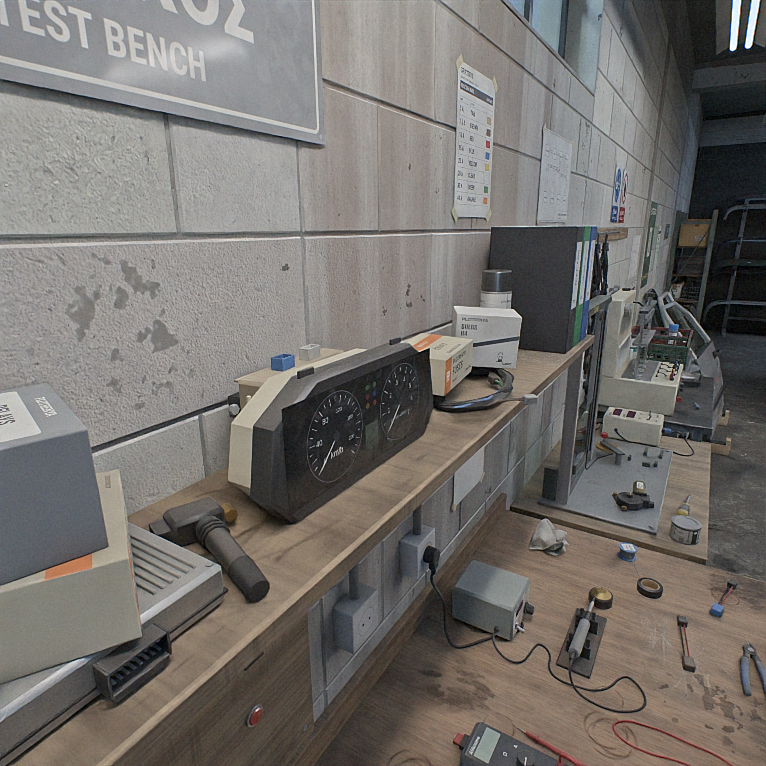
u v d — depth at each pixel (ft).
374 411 2.039
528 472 6.573
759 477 12.694
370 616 3.133
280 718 2.464
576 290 3.985
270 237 2.199
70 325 1.544
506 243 4.020
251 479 1.650
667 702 3.371
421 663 3.689
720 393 14.983
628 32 7.917
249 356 2.180
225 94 1.871
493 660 3.710
